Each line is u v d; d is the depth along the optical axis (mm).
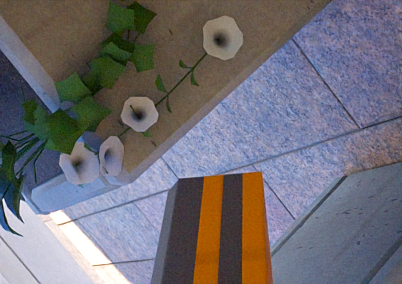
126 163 918
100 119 898
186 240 111
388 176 1344
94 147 915
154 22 959
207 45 943
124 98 929
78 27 921
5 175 989
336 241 1261
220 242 110
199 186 126
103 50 897
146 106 912
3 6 892
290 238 1424
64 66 908
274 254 1427
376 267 1089
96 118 895
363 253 1151
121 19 911
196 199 122
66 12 919
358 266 1125
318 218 1410
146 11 925
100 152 883
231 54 950
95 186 993
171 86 954
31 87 955
